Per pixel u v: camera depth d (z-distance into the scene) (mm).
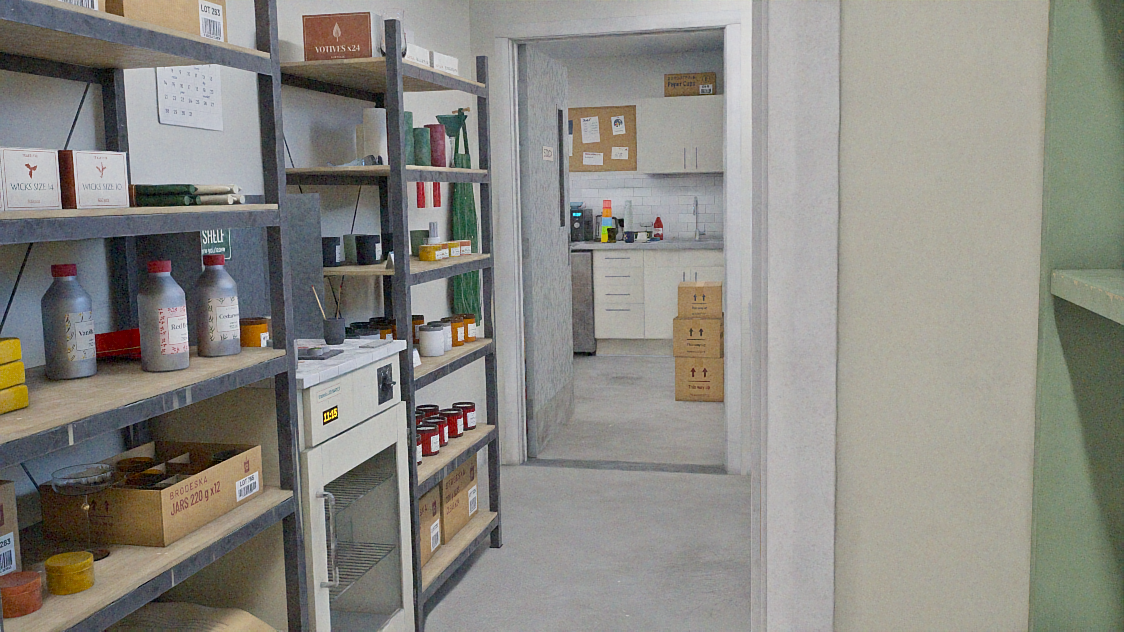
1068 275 766
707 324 6335
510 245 4859
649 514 4182
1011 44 874
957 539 933
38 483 2134
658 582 3451
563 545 3834
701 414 6034
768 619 973
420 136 3278
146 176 2473
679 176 8489
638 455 5124
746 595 3325
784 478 950
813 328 925
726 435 4734
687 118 8118
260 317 2713
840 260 928
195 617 2231
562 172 5737
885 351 928
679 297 6388
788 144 913
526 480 4718
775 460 952
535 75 5057
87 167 1758
